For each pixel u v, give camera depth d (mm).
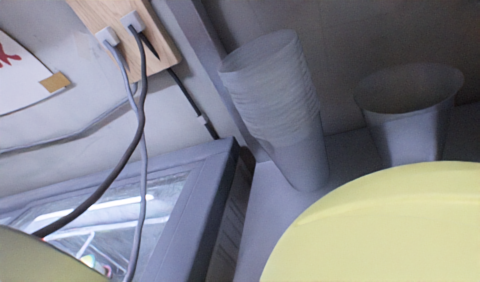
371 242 92
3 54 420
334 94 373
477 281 72
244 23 331
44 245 109
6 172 653
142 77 306
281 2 309
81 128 508
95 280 123
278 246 142
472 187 92
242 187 406
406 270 79
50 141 536
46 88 449
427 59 321
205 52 325
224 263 312
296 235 129
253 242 317
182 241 286
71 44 391
